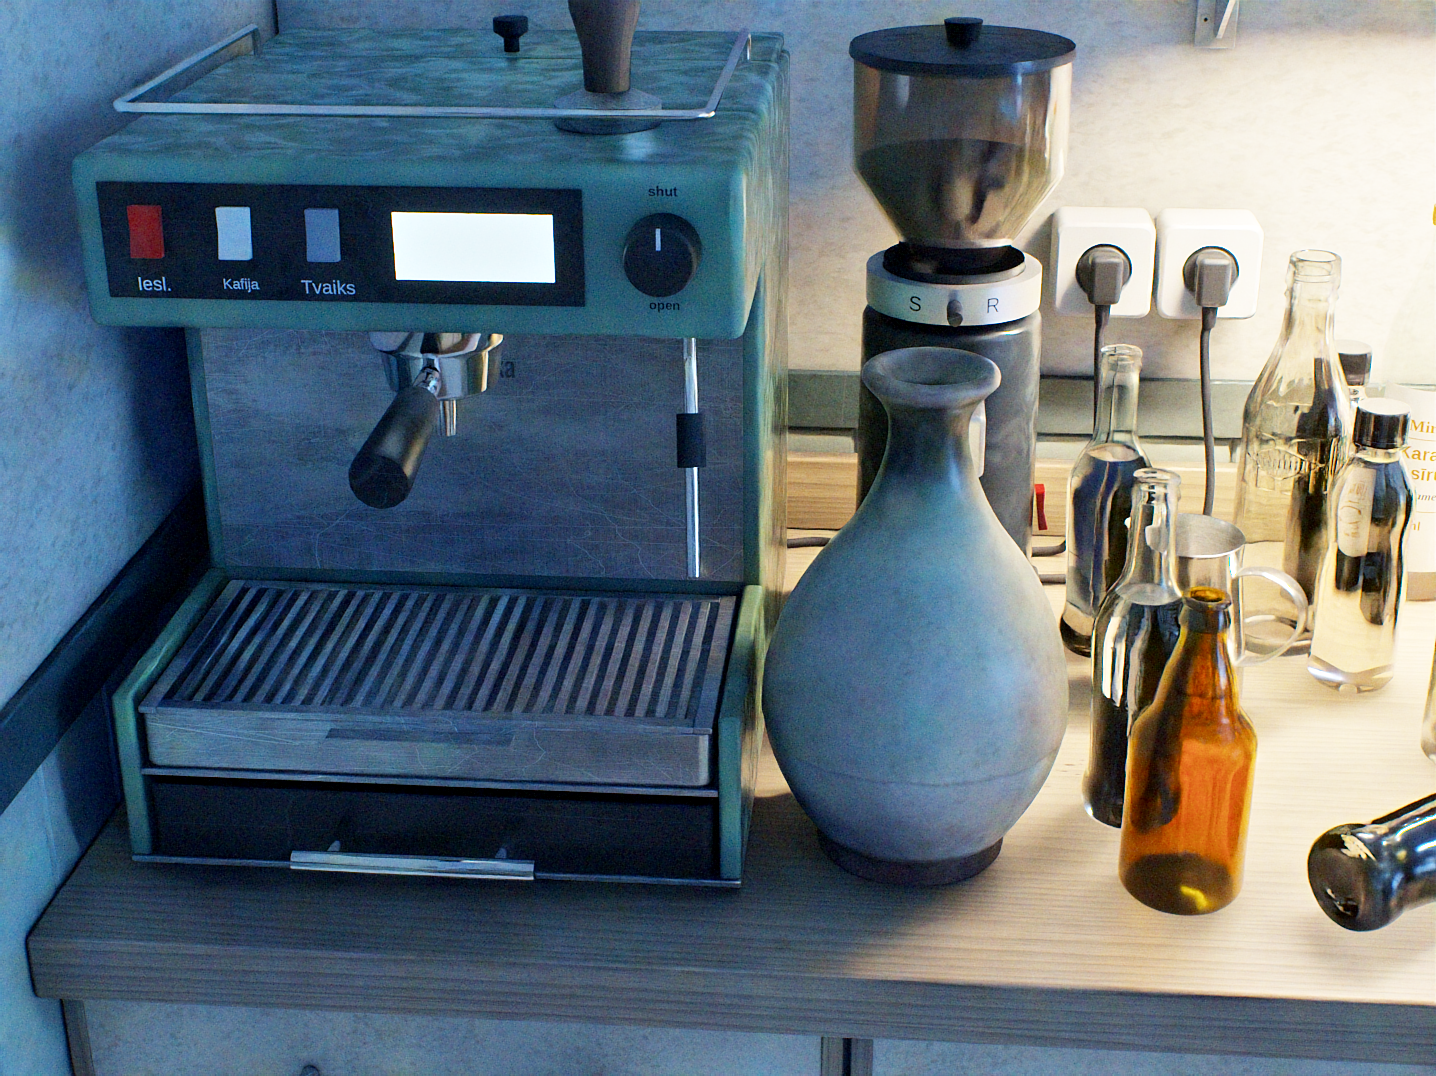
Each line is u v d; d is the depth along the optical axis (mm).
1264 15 1447
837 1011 1082
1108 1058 1115
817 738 1101
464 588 1252
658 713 1105
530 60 1262
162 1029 1162
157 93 1282
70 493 1165
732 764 1097
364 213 1029
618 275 1033
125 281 1054
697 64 1248
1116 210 1497
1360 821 1211
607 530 1234
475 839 1130
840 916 1124
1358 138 1475
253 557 1262
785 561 1488
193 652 1175
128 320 1066
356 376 1209
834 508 1601
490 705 1189
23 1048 1115
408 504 1239
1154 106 1479
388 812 1128
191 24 1339
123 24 1223
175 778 1170
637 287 1009
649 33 1353
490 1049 1148
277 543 1257
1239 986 1063
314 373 1211
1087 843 1190
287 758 1120
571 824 1121
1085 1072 1119
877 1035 1085
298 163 1026
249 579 1270
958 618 1078
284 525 1252
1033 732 1101
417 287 1042
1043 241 1524
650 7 1482
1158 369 1555
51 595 1143
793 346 1573
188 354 1217
